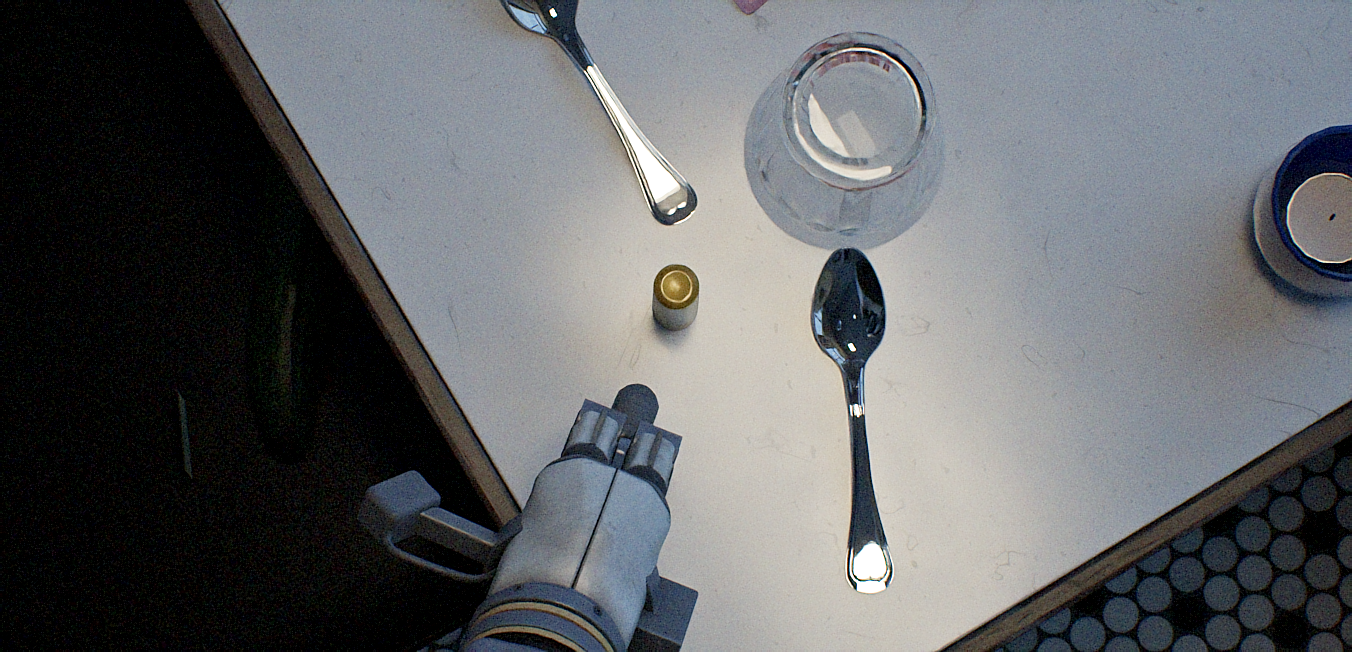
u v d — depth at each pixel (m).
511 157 1.589
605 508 1.384
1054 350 1.581
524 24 1.591
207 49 1.889
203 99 1.886
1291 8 1.599
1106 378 1.579
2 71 1.889
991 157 1.591
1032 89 1.594
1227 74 1.595
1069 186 1.589
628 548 1.387
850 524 1.569
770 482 1.573
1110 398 1.578
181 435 1.808
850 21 1.597
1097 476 1.574
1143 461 1.575
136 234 1.879
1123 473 1.575
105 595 1.859
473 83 1.593
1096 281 1.584
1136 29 1.598
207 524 1.862
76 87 1.887
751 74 1.594
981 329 1.582
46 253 1.878
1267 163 1.591
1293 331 1.582
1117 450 1.576
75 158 1.883
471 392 1.577
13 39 1.890
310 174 1.588
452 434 1.575
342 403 1.868
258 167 1.882
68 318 1.875
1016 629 1.567
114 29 1.890
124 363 1.872
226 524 1.862
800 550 1.570
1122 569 1.570
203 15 1.596
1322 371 1.580
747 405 1.577
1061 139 1.592
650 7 1.598
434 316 1.581
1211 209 1.588
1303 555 2.316
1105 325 1.582
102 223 1.879
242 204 1.880
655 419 1.576
